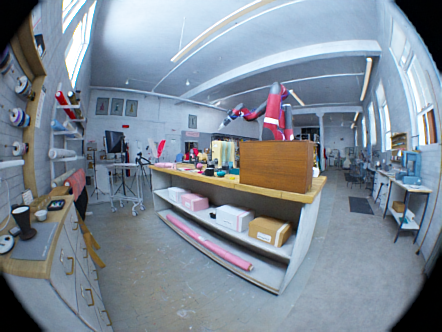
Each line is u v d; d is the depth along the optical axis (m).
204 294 0.901
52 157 0.933
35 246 0.171
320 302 0.607
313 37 2.282
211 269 1.228
